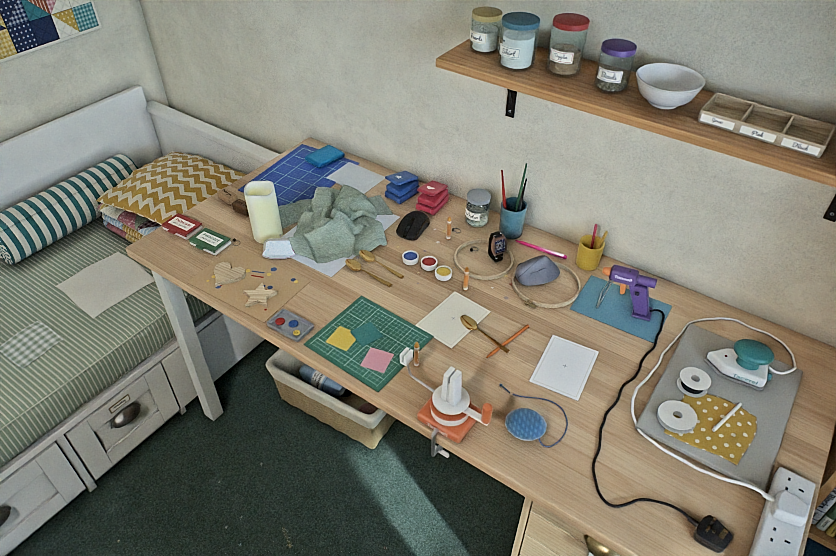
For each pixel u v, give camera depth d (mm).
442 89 1627
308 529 1836
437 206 1737
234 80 2115
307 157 1912
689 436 1196
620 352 1372
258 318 1439
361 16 1650
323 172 1887
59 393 1678
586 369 1333
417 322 1435
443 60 1345
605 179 1493
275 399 2178
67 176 2172
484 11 1334
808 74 1130
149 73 2321
